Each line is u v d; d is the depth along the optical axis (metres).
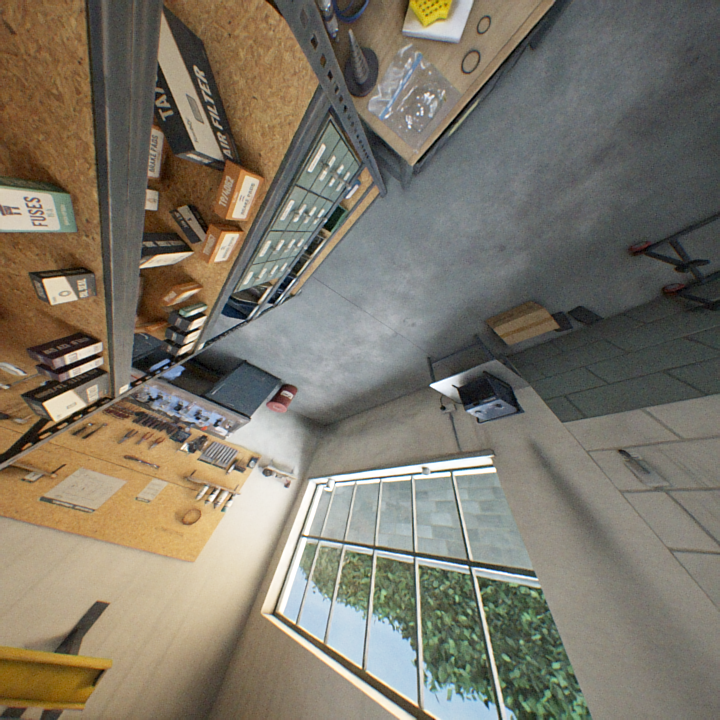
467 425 1.778
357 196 1.051
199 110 0.350
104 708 1.358
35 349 0.402
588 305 1.575
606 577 0.837
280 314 2.220
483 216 1.339
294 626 1.669
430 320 1.921
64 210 0.260
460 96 0.547
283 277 1.102
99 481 1.945
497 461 1.416
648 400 1.123
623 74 0.915
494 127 1.084
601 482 1.027
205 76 0.356
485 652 0.971
